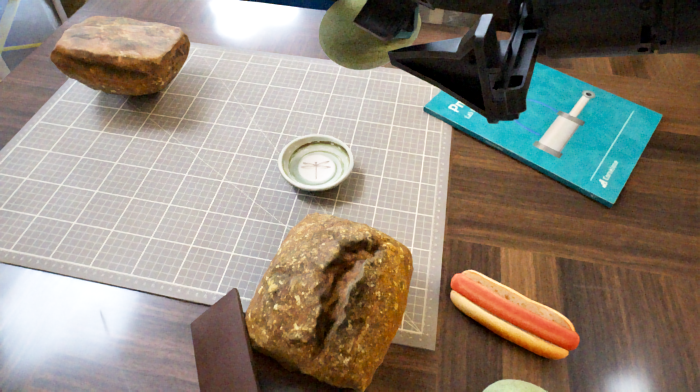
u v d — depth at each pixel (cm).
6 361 47.9
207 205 61.0
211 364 46.1
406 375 47.4
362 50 36.1
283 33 87.7
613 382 47.1
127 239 57.4
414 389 46.5
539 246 57.6
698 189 63.7
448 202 62.0
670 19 26.4
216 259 55.7
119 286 53.4
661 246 57.7
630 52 28.9
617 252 57.1
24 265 54.9
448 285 54.0
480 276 51.1
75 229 58.3
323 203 61.3
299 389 46.4
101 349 48.8
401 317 46.6
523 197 62.6
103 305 52.0
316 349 42.9
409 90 76.6
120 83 67.4
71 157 66.3
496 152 68.0
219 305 48.5
